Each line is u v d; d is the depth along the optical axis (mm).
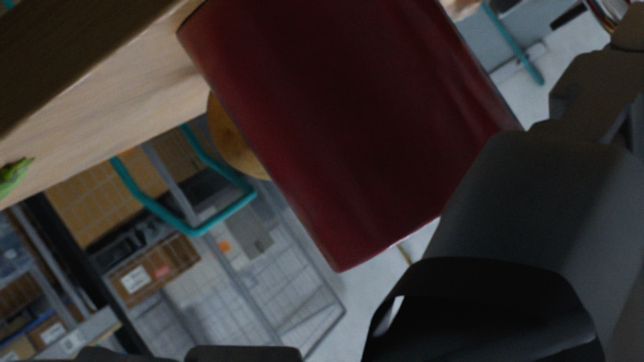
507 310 242
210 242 5609
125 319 3563
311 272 6408
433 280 243
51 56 435
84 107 498
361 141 433
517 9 5860
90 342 3390
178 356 6712
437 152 434
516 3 1074
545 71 5885
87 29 430
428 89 436
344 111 433
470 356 226
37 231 6229
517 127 457
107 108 544
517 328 231
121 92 525
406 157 433
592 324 232
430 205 433
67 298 5980
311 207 451
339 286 6383
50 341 6141
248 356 276
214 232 6024
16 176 518
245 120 453
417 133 433
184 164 5924
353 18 433
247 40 437
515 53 5904
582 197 257
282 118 441
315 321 6458
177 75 591
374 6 435
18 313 6905
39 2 432
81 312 5841
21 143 482
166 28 444
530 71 5866
